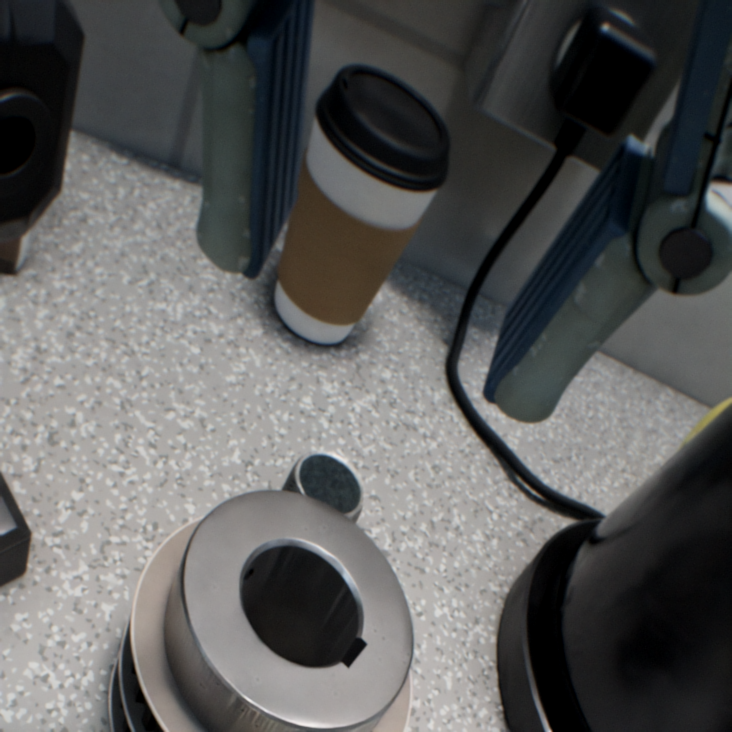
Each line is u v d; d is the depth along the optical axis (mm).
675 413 552
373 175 357
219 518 280
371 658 279
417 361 468
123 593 338
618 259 126
